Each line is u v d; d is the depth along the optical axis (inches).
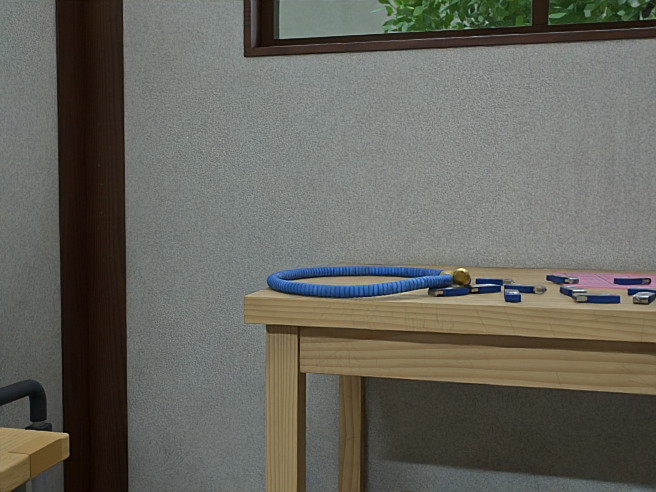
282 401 36.49
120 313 61.02
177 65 58.70
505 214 53.14
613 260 51.52
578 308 31.73
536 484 53.71
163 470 61.10
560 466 53.22
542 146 52.24
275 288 37.41
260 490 59.08
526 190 52.69
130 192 60.37
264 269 57.90
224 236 58.57
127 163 60.28
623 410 51.94
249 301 35.38
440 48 53.59
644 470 51.83
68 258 58.78
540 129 52.21
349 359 35.85
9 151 51.63
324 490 57.75
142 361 60.99
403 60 54.29
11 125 51.79
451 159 53.86
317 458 57.73
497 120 52.90
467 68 53.20
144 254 60.38
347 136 55.66
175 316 60.02
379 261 55.61
